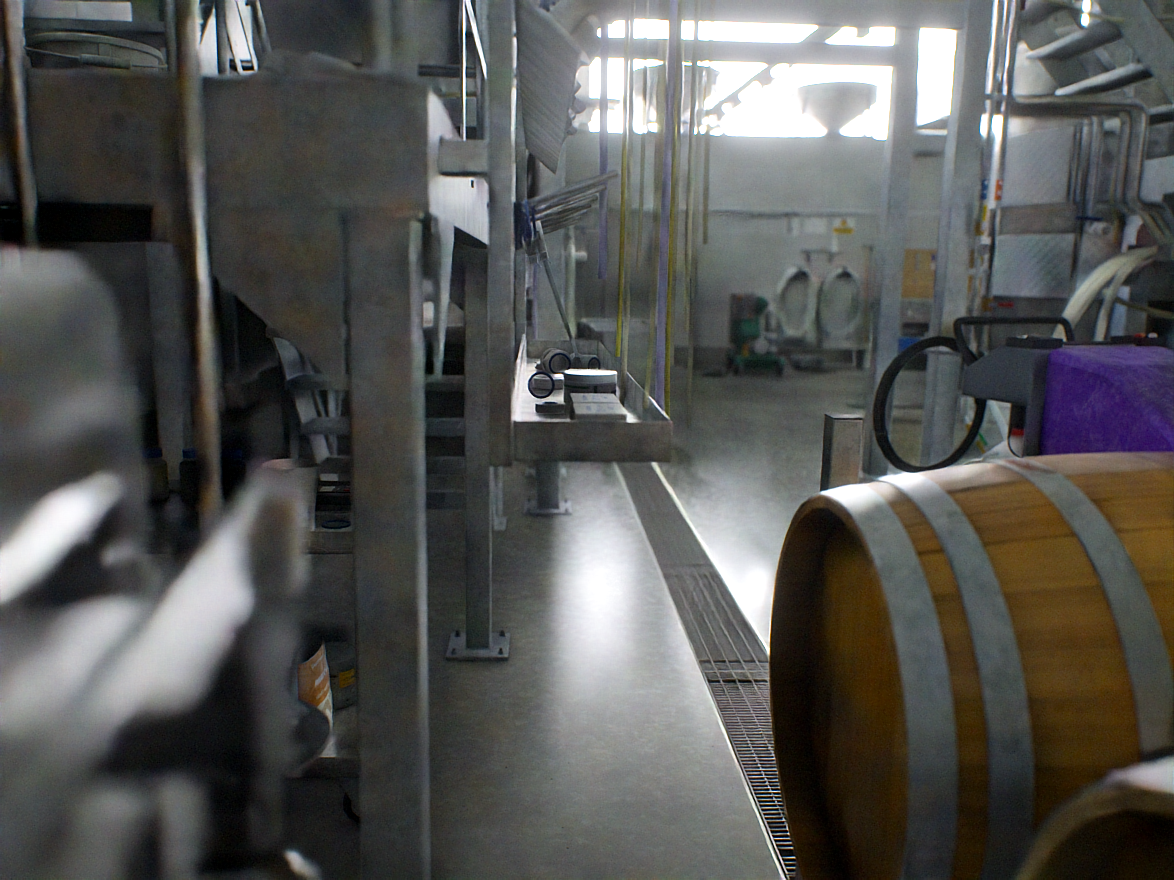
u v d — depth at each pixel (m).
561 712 2.703
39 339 0.307
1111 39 5.024
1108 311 5.148
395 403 1.120
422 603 1.196
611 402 1.504
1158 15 5.631
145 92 1.024
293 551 0.475
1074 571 1.038
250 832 0.237
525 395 1.912
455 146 1.140
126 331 6.194
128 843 0.387
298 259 1.065
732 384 10.866
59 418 0.320
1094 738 0.961
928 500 1.161
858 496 1.215
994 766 0.968
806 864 1.368
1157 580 1.022
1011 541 1.078
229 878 0.527
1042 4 5.120
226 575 0.375
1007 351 3.339
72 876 0.208
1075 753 0.961
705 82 13.413
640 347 7.987
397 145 1.048
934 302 4.964
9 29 0.989
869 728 1.244
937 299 4.927
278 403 8.712
